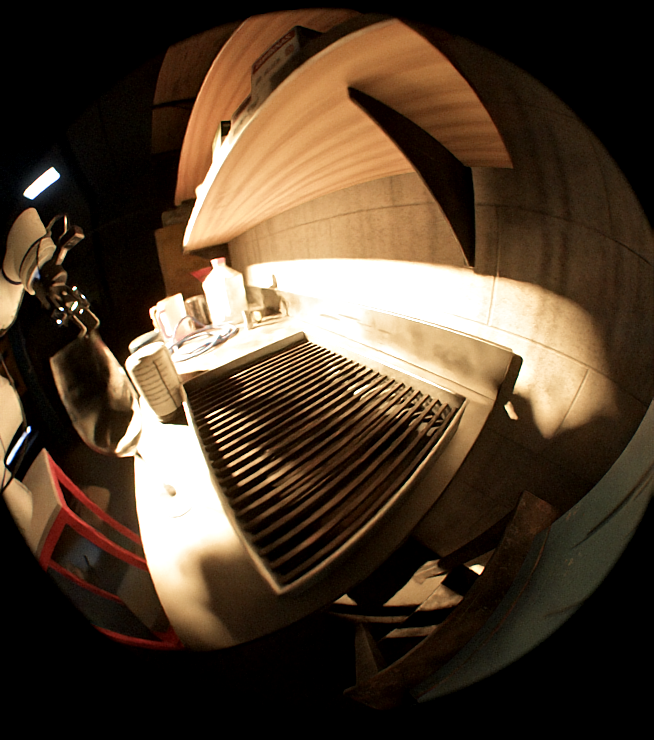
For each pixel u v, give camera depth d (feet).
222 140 0.730
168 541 0.493
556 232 0.469
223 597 0.353
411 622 0.804
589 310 0.458
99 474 3.208
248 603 0.351
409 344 1.385
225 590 0.378
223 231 2.299
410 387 1.044
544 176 0.356
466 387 1.145
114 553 0.635
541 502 0.602
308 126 0.413
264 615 0.319
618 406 0.342
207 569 0.435
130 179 14.402
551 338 0.692
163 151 3.969
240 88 0.592
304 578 0.342
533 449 0.896
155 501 0.640
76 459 3.343
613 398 0.379
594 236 0.286
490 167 0.559
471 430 0.872
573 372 0.612
